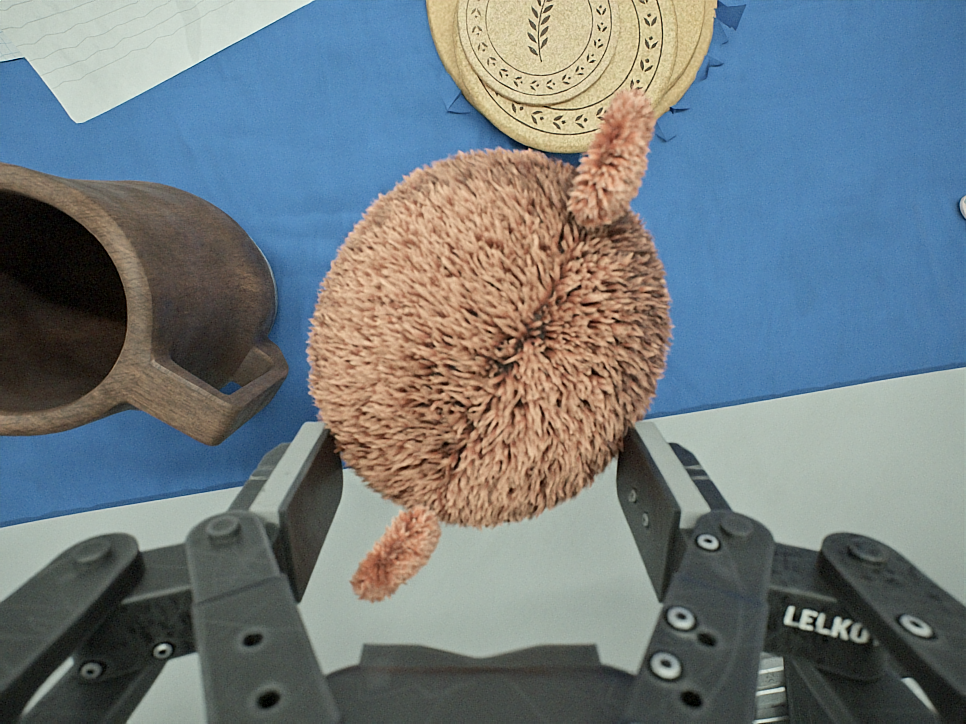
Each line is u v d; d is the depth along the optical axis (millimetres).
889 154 403
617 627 441
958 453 441
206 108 367
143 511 402
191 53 361
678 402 418
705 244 403
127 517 402
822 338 419
